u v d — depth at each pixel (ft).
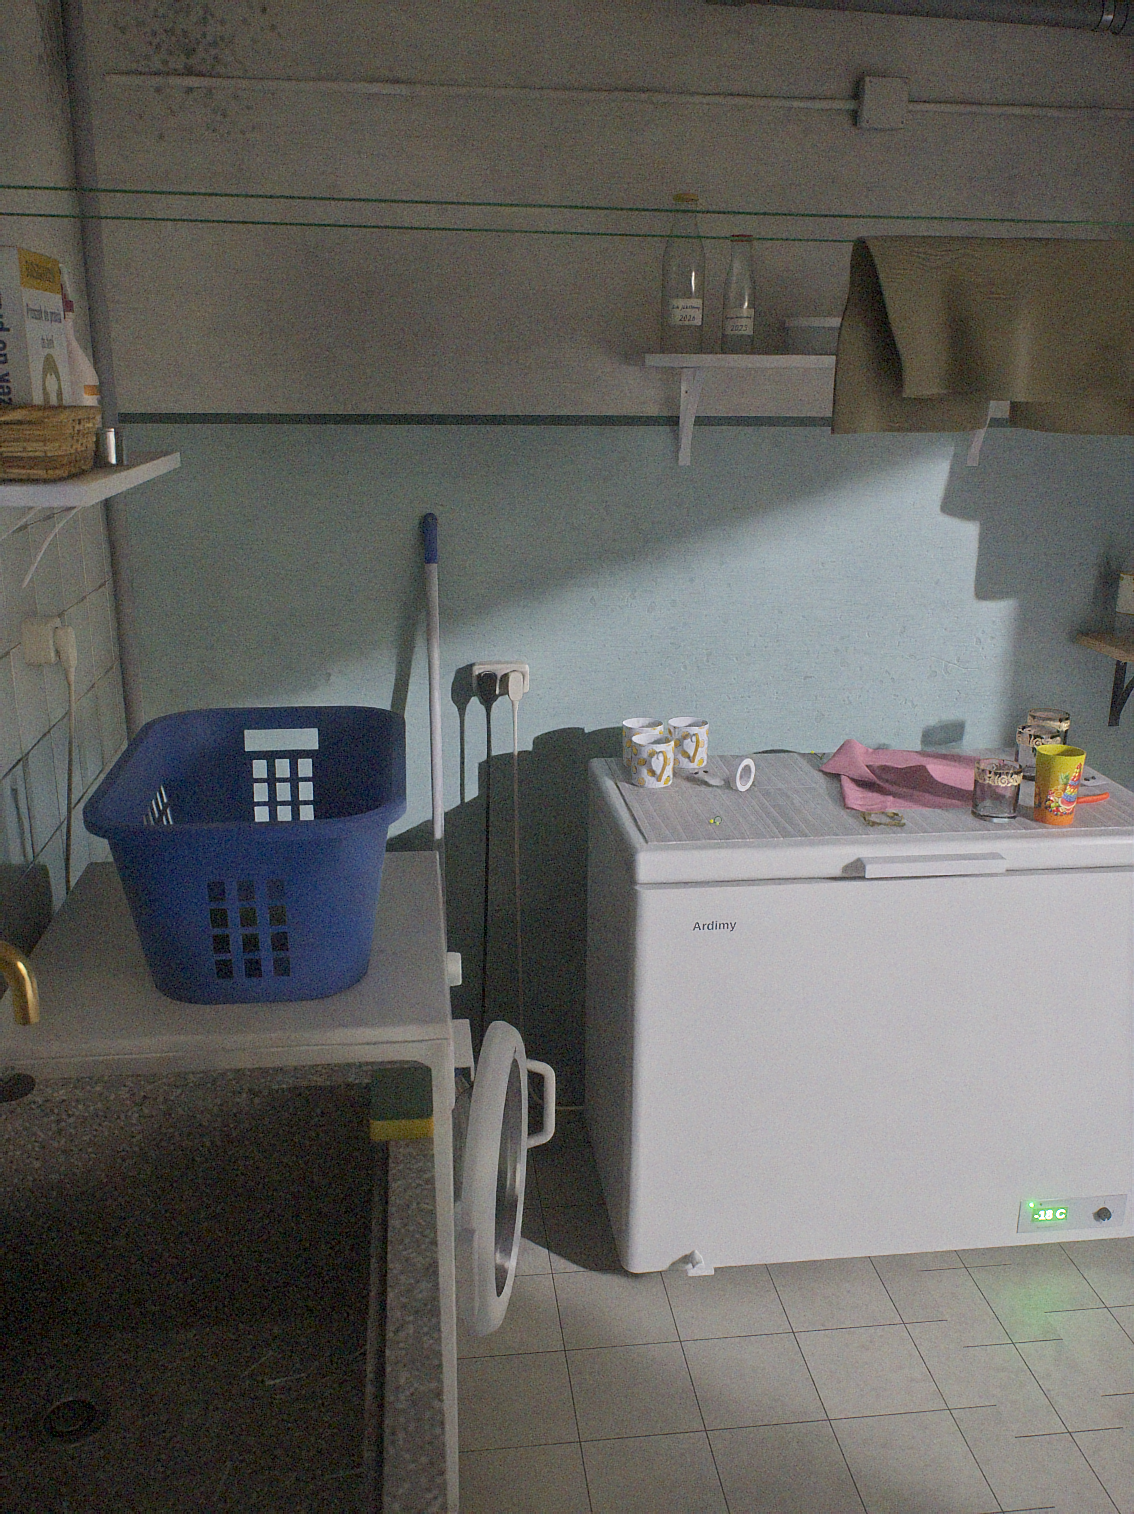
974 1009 7.512
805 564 8.860
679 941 7.163
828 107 8.009
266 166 7.772
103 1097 4.674
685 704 9.042
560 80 7.831
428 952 5.768
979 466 8.812
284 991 5.272
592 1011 8.796
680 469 8.576
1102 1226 8.058
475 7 7.666
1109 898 7.411
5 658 5.820
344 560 8.483
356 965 5.390
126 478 5.109
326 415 8.212
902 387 5.933
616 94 7.831
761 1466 6.566
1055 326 5.998
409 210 7.935
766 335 8.400
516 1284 7.856
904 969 7.382
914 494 8.813
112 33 7.481
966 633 9.141
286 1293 4.980
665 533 8.685
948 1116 7.700
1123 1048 7.711
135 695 8.033
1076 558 9.081
